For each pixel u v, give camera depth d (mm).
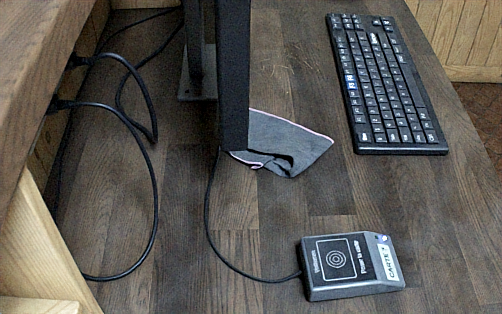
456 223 559
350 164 627
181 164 621
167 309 475
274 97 723
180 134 662
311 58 801
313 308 480
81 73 753
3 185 198
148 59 784
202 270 510
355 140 643
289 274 509
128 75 750
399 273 492
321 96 728
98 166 615
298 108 706
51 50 257
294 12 914
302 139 654
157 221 515
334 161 631
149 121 680
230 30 398
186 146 645
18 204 238
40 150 580
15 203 238
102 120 680
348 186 600
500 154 1713
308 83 750
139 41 831
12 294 316
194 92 716
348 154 640
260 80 753
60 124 655
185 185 596
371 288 475
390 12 930
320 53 812
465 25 1822
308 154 619
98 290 486
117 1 901
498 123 1840
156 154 633
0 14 261
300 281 503
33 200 242
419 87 728
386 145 633
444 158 638
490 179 611
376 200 584
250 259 521
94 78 752
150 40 834
